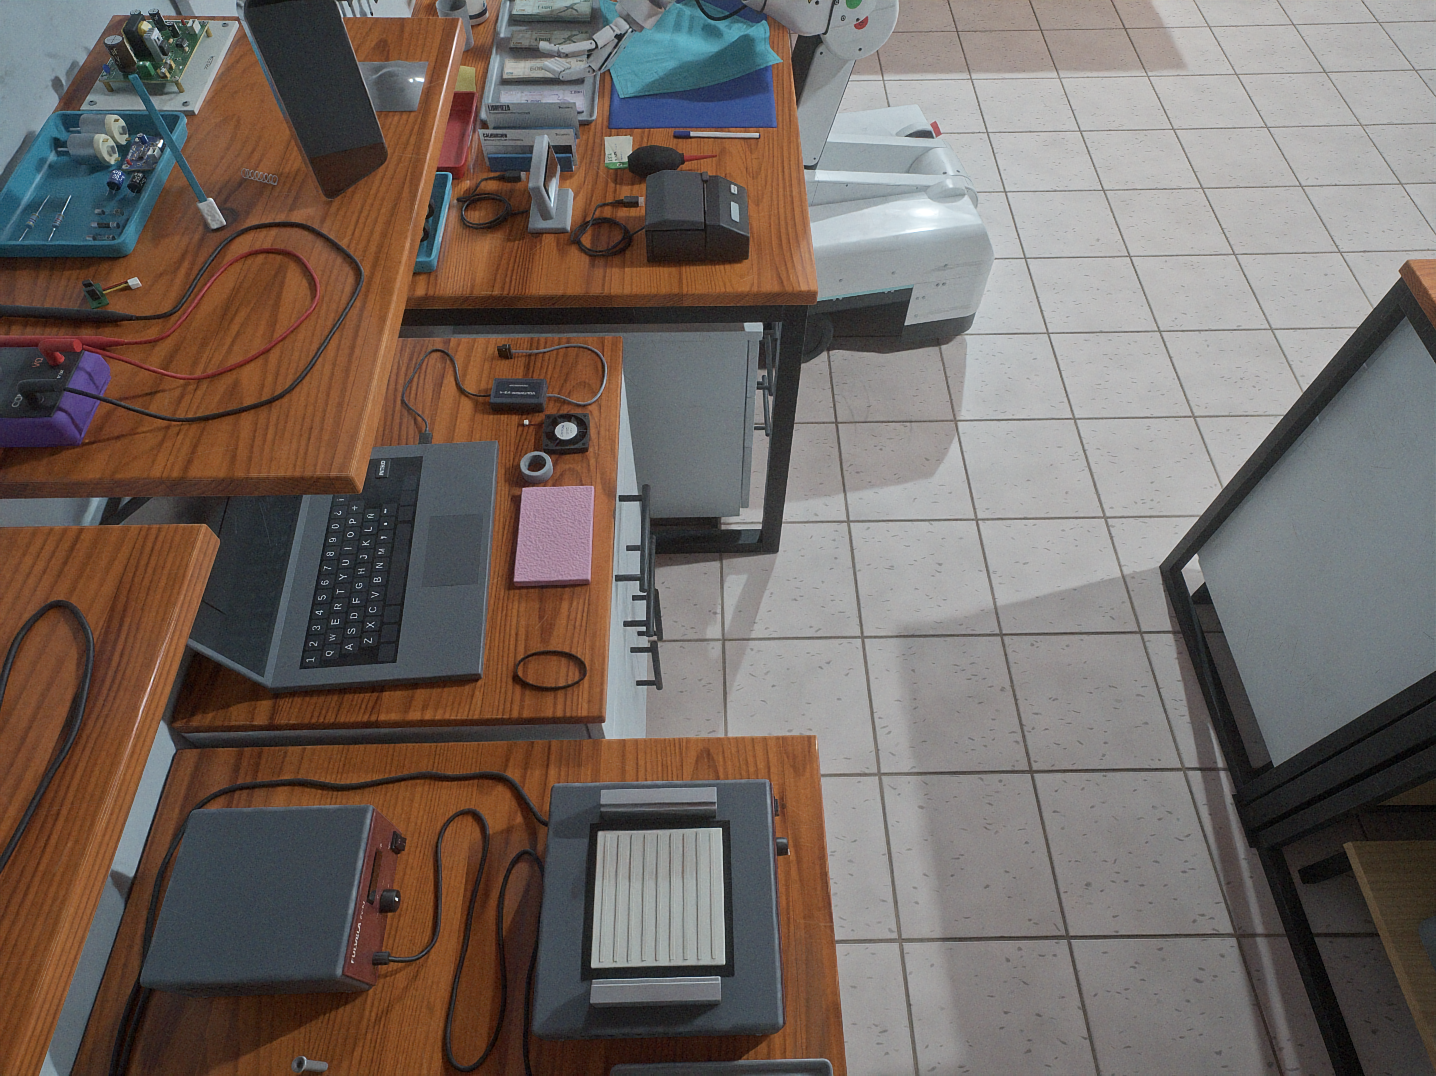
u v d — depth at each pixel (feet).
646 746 3.220
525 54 5.619
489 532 3.547
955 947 5.215
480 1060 2.683
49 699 1.686
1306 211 8.800
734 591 6.480
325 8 2.196
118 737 1.647
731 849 2.804
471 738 3.343
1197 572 6.590
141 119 2.591
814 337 7.438
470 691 3.242
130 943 2.868
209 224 2.384
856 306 7.169
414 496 3.637
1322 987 5.037
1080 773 5.775
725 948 2.648
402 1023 2.748
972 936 5.248
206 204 2.343
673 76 5.496
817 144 6.622
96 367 2.043
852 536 6.742
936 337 7.661
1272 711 5.541
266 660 3.194
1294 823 5.166
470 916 2.897
